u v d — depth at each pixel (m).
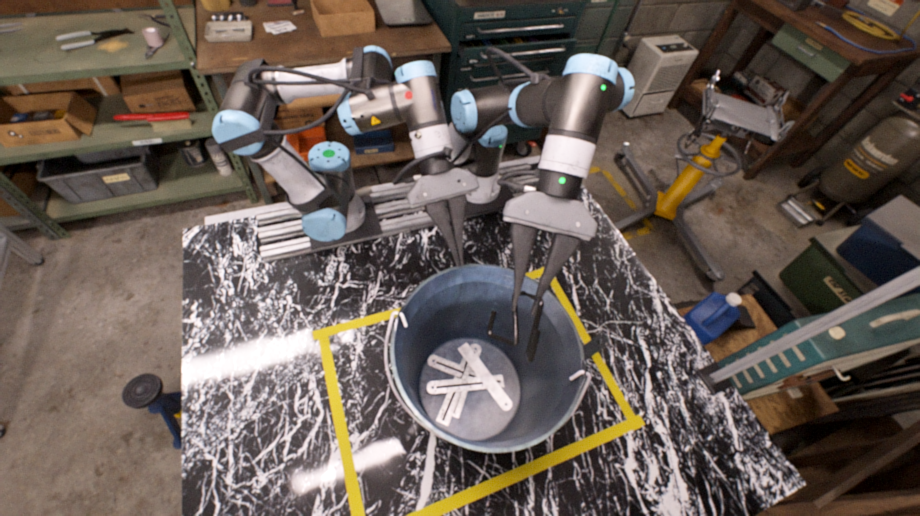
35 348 1.609
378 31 1.712
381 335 0.886
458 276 0.740
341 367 0.835
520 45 1.844
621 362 0.910
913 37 2.265
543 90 0.512
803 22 2.221
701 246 2.208
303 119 2.131
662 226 2.407
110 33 1.529
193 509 0.667
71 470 1.383
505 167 1.218
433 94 0.600
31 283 1.769
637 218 2.283
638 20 2.693
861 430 1.720
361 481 0.718
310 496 0.696
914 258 1.358
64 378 1.555
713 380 0.895
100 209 1.876
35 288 1.757
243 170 1.982
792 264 1.746
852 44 2.099
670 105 3.176
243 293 0.910
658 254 2.271
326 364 0.835
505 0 1.761
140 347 1.658
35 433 1.436
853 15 2.372
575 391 0.621
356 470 0.727
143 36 1.573
